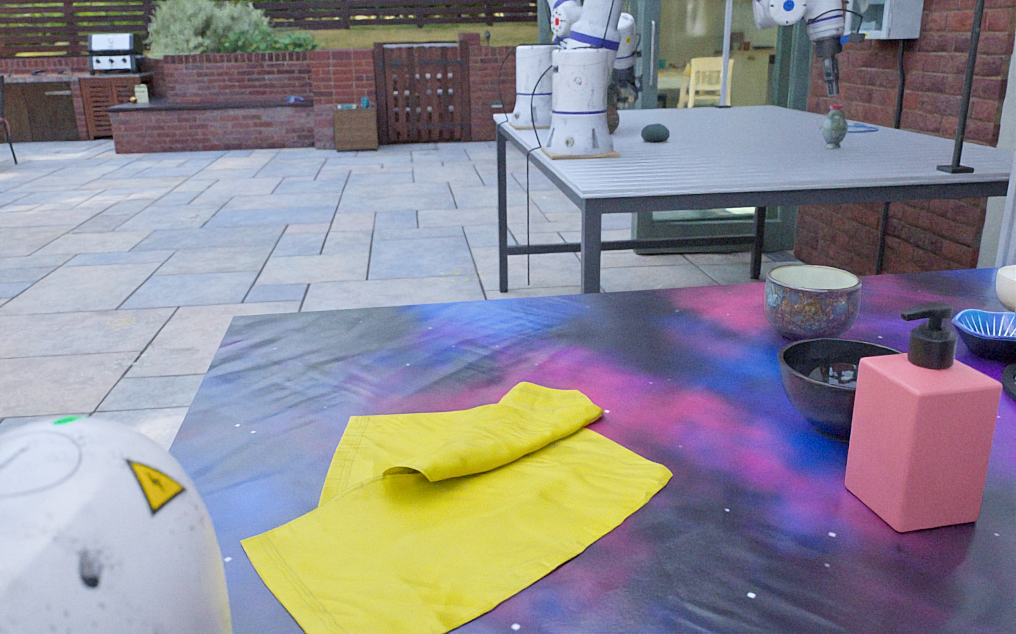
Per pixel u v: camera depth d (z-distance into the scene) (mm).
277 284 4120
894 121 3417
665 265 4308
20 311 3789
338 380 1003
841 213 3919
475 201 6034
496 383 984
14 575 251
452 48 9019
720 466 787
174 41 9375
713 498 734
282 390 978
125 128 8904
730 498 733
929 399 640
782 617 584
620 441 839
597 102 2331
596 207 1918
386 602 605
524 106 3087
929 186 1990
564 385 974
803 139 2647
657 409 908
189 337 3408
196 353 3232
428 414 903
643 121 3271
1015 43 2797
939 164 2123
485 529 687
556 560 647
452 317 1217
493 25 11917
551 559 649
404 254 4621
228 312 3709
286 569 645
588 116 2332
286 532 692
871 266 3684
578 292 3882
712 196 1940
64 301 3919
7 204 6337
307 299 3869
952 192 2001
